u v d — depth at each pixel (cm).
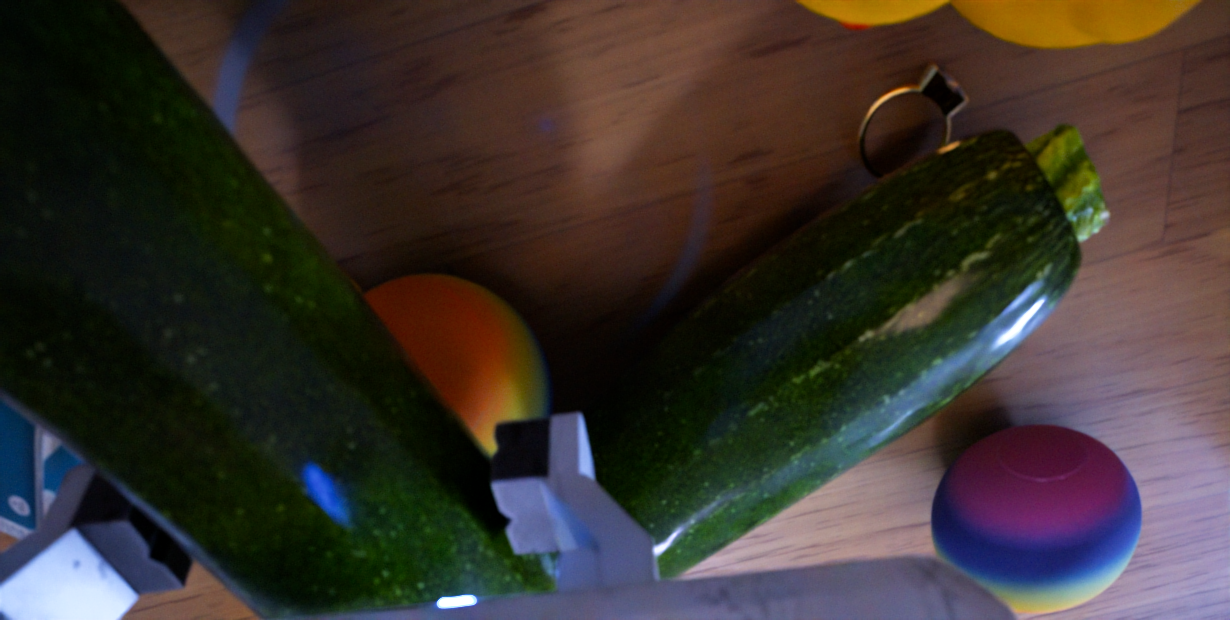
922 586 11.2
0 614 13.1
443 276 19.1
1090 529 21.2
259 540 13.3
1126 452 25.6
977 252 16.5
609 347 22.3
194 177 10.9
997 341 17.6
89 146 10.0
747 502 19.8
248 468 12.4
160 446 12.0
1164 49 18.7
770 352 18.0
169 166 10.7
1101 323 22.8
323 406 12.7
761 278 18.3
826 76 18.6
